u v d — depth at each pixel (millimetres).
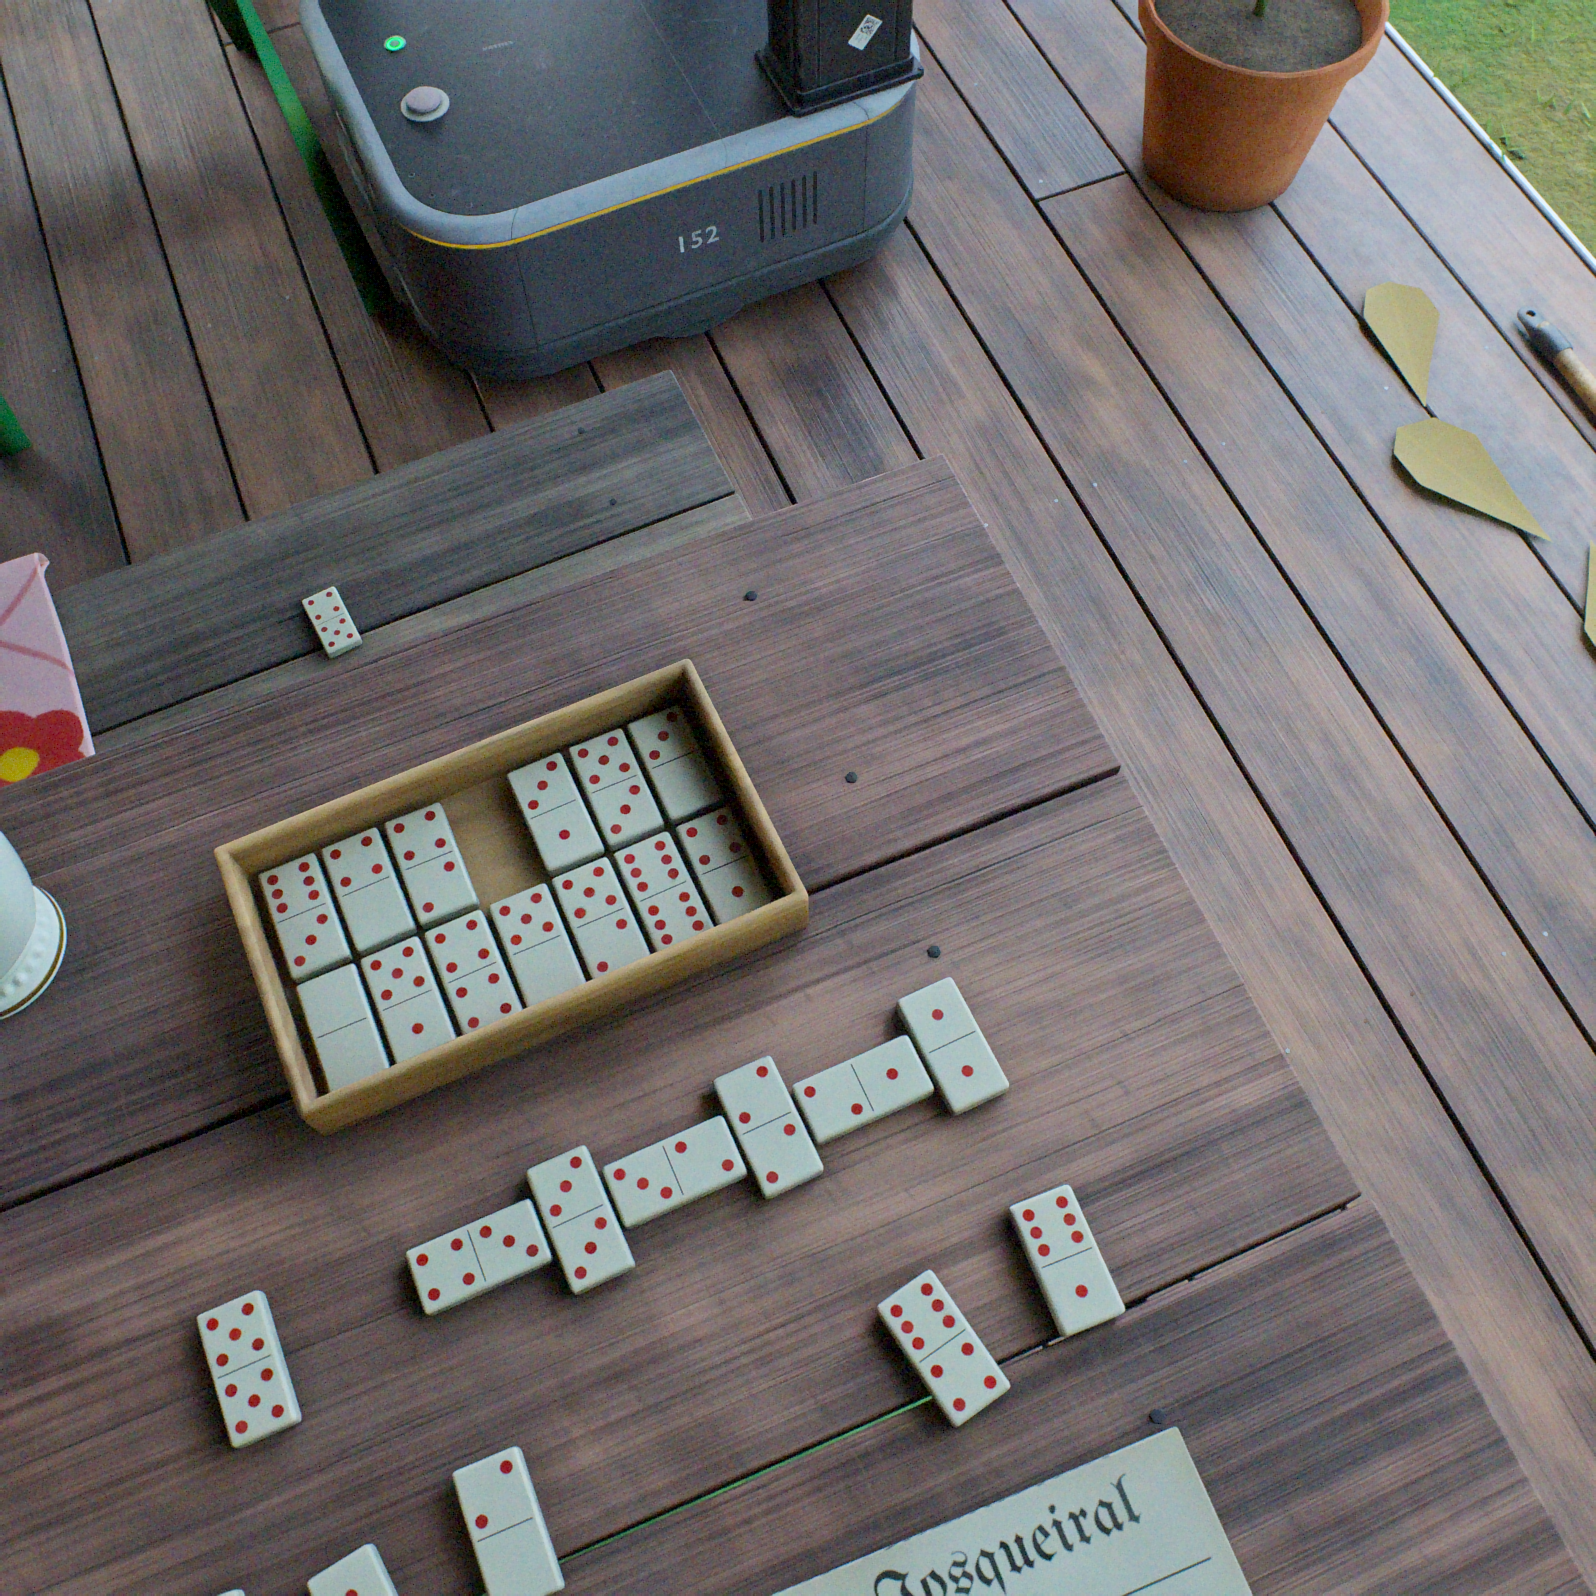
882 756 636
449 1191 563
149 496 1615
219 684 1005
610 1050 585
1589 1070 1323
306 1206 562
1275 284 1712
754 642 661
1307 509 1580
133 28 1936
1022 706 645
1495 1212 1273
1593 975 1360
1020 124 1826
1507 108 1826
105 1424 530
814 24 1411
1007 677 651
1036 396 1650
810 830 622
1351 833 1424
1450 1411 524
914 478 696
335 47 1543
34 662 1010
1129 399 1646
